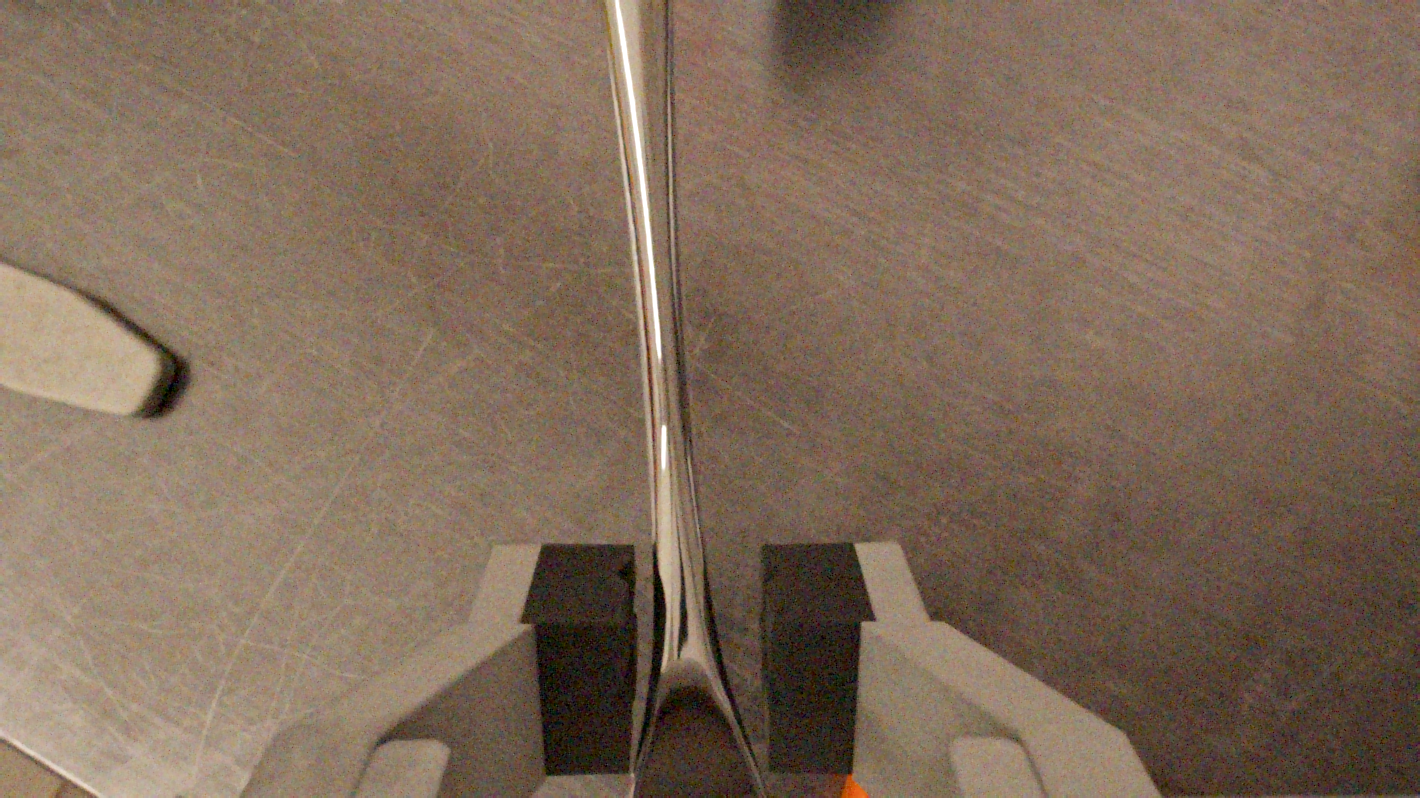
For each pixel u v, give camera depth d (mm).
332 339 250
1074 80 256
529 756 97
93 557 242
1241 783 223
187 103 264
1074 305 245
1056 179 251
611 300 249
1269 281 244
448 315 250
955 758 75
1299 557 231
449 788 76
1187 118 253
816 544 108
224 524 243
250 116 263
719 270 250
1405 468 234
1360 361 239
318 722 79
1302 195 248
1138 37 257
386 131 260
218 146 261
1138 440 238
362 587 238
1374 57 254
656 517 104
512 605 97
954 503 237
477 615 95
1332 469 235
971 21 260
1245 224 247
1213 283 244
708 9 263
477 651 89
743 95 258
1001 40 259
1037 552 234
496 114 260
